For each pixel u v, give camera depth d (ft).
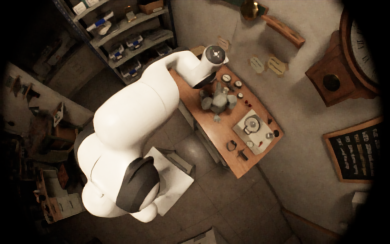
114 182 0.432
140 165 0.497
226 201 4.197
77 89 6.811
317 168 1.458
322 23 0.452
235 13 1.485
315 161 1.491
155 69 0.725
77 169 4.475
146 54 4.720
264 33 1.338
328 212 1.042
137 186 0.451
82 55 5.041
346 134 0.701
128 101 0.475
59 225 3.114
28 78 1.401
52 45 3.132
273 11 0.916
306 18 0.594
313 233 1.411
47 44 2.950
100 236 3.440
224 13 1.676
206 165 4.789
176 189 2.210
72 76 5.536
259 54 1.740
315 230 1.336
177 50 1.071
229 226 3.749
